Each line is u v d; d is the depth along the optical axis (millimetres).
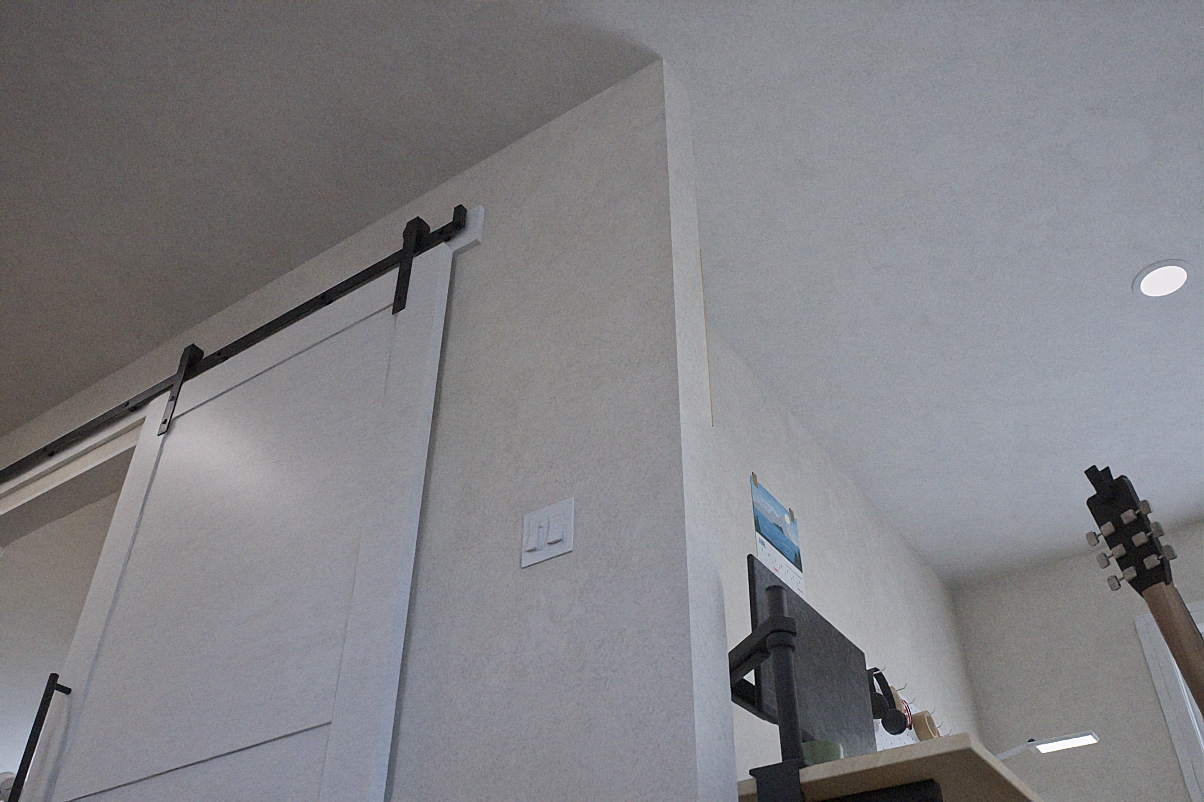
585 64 2689
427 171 2956
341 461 2469
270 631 2290
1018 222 3082
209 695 2298
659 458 1970
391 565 2158
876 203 3031
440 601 2111
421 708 1991
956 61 2674
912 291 3302
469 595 2073
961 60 2671
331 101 2780
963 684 4385
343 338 2754
